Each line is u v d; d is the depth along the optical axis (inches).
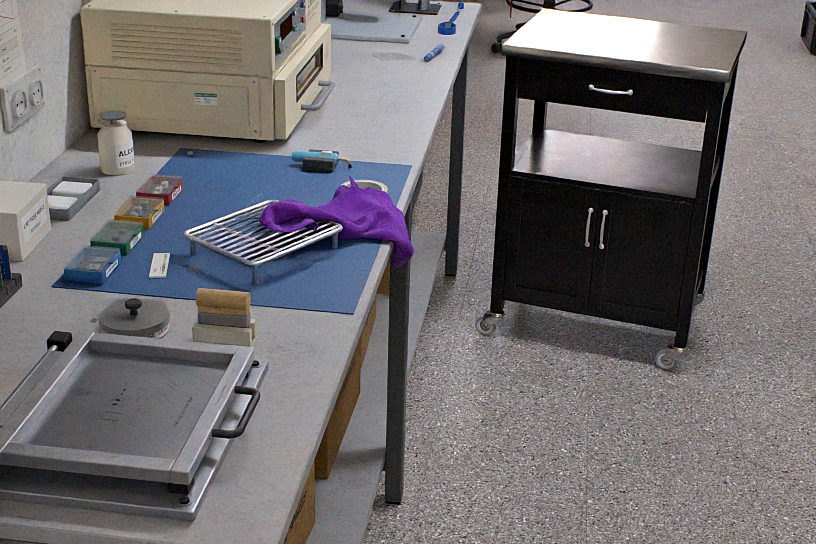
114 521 51.95
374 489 104.35
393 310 102.45
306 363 64.70
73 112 94.61
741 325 145.71
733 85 133.65
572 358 137.24
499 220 134.13
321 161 90.13
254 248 74.03
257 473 55.45
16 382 62.10
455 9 139.50
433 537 107.26
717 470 117.87
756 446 121.89
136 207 81.15
